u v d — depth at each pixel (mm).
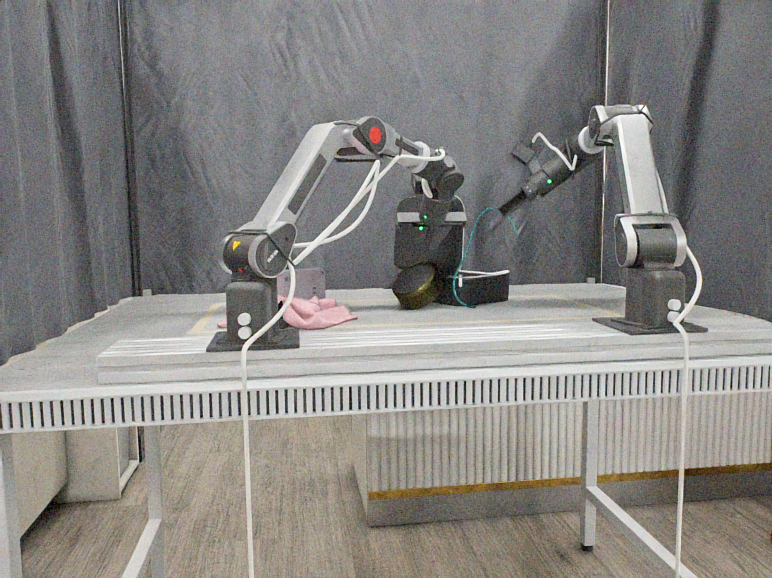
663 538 2148
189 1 1775
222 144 1829
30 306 1106
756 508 2354
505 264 1987
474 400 920
